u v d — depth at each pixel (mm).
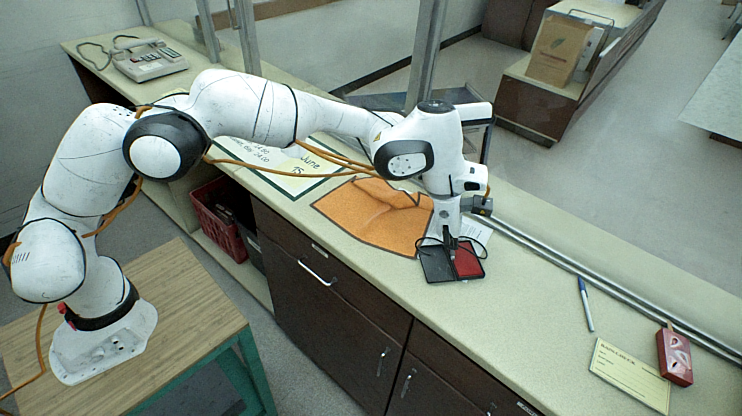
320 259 1017
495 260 932
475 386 821
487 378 774
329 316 1180
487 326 796
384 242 945
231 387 1309
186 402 1263
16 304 1730
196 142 564
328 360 1420
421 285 860
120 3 1795
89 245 683
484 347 761
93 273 690
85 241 676
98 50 1640
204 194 1872
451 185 716
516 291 868
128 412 794
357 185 1090
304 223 975
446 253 924
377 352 1074
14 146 1742
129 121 592
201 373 1336
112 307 795
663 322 828
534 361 747
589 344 784
